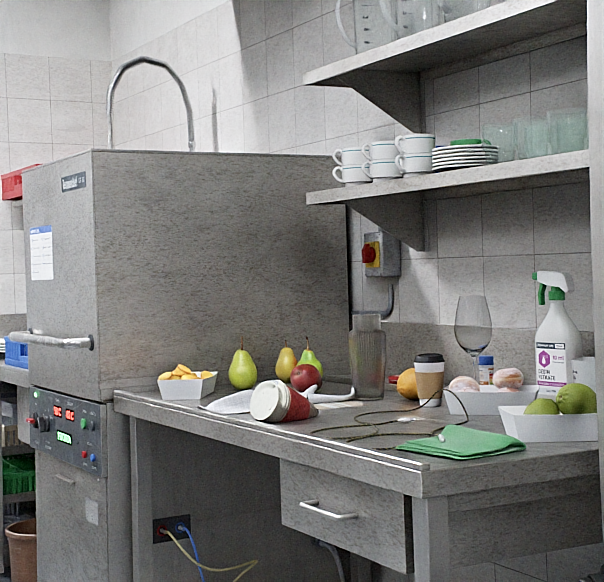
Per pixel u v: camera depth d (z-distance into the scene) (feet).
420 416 7.299
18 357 12.150
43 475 10.734
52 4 15.577
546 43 8.054
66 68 15.659
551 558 8.209
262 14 11.890
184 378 8.677
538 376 7.687
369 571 10.089
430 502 5.522
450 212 9.106
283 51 11.509
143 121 14.991
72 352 9.718
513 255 8.445
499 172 7.125
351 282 10.478
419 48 8.400
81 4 15.775
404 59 8.820
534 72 8.191
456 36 8.017
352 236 10.436
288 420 7.220
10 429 13.309
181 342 9.505
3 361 13.302
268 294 9.915
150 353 9.369
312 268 10.137
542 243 8.160
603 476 5.686
